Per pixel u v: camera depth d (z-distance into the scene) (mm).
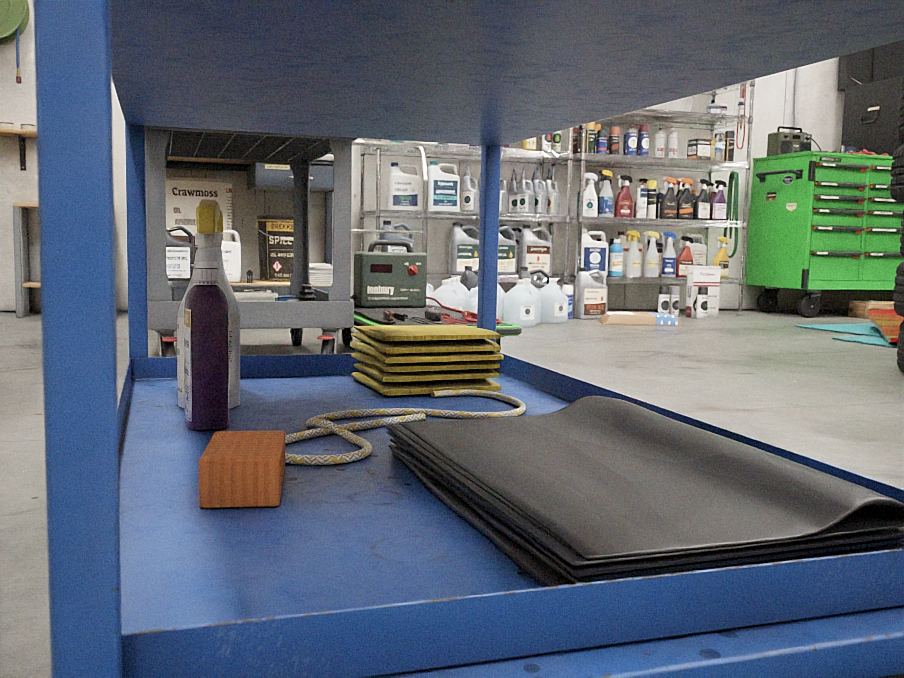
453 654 505
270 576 629
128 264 1452
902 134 3115
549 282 5012
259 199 5279
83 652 412
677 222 6132
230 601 584
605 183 5522
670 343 4086
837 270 5780
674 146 5592
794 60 836
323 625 479
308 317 2826
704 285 5618
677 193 5887
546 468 809
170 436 1063
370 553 680
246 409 1242
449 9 681
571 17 697
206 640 461
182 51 856
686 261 5762
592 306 5329
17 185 4871
